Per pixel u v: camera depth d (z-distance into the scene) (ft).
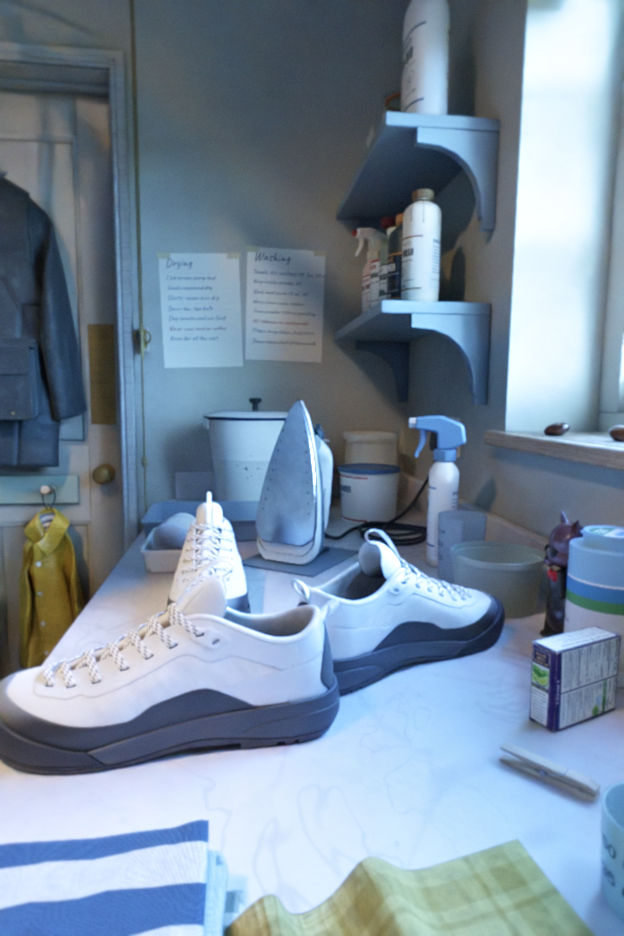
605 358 3.449
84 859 1.040
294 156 5.215
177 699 1.532
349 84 5.195
